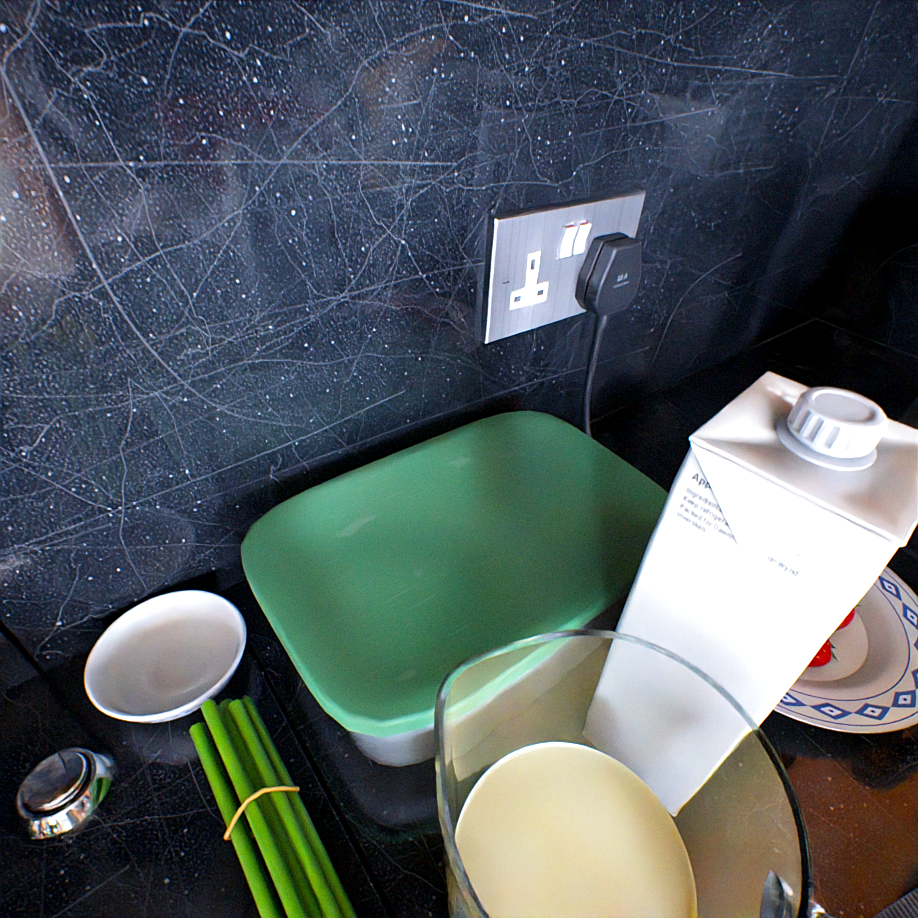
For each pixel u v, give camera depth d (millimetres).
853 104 547
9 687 331
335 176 284
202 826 284
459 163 323
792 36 439
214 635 355
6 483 269
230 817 265
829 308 777
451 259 356
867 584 175
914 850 295
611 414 584
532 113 334
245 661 353
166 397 293
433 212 330
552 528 346
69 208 228
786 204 574
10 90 202
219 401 313
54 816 275
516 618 295
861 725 324
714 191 487
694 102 412
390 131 289
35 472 274
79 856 273
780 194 556
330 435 374
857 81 529
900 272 701
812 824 300
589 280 420
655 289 513
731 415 207
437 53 282
